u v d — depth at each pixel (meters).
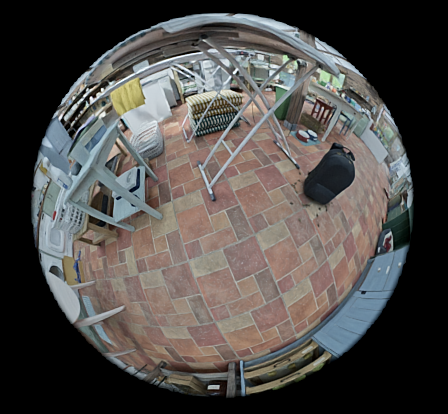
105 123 1.372
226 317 0.488
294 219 0.700
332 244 0.587
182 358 0.290
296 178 0.828
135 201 0.498
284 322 0.420
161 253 0.672
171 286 0.582
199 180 0.875
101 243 0.706
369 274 0.257
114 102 0.469
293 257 0.604
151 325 0.433
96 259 0.634
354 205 0.673
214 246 0.677
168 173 0.936
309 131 1.061
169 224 0.751
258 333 0.410
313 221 0.678
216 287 0.576
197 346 0.374
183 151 1.037
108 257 0.652
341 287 0.420
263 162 0.909
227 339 0.406
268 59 1.201
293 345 0.273
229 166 0.911
